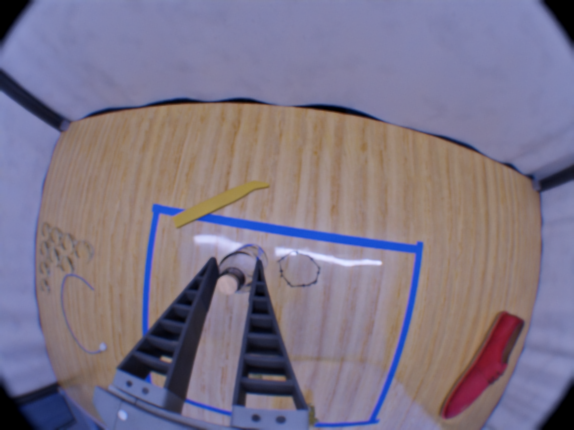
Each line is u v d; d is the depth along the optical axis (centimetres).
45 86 22.1
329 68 29.1
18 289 25.1
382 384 30.4
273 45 24.4
